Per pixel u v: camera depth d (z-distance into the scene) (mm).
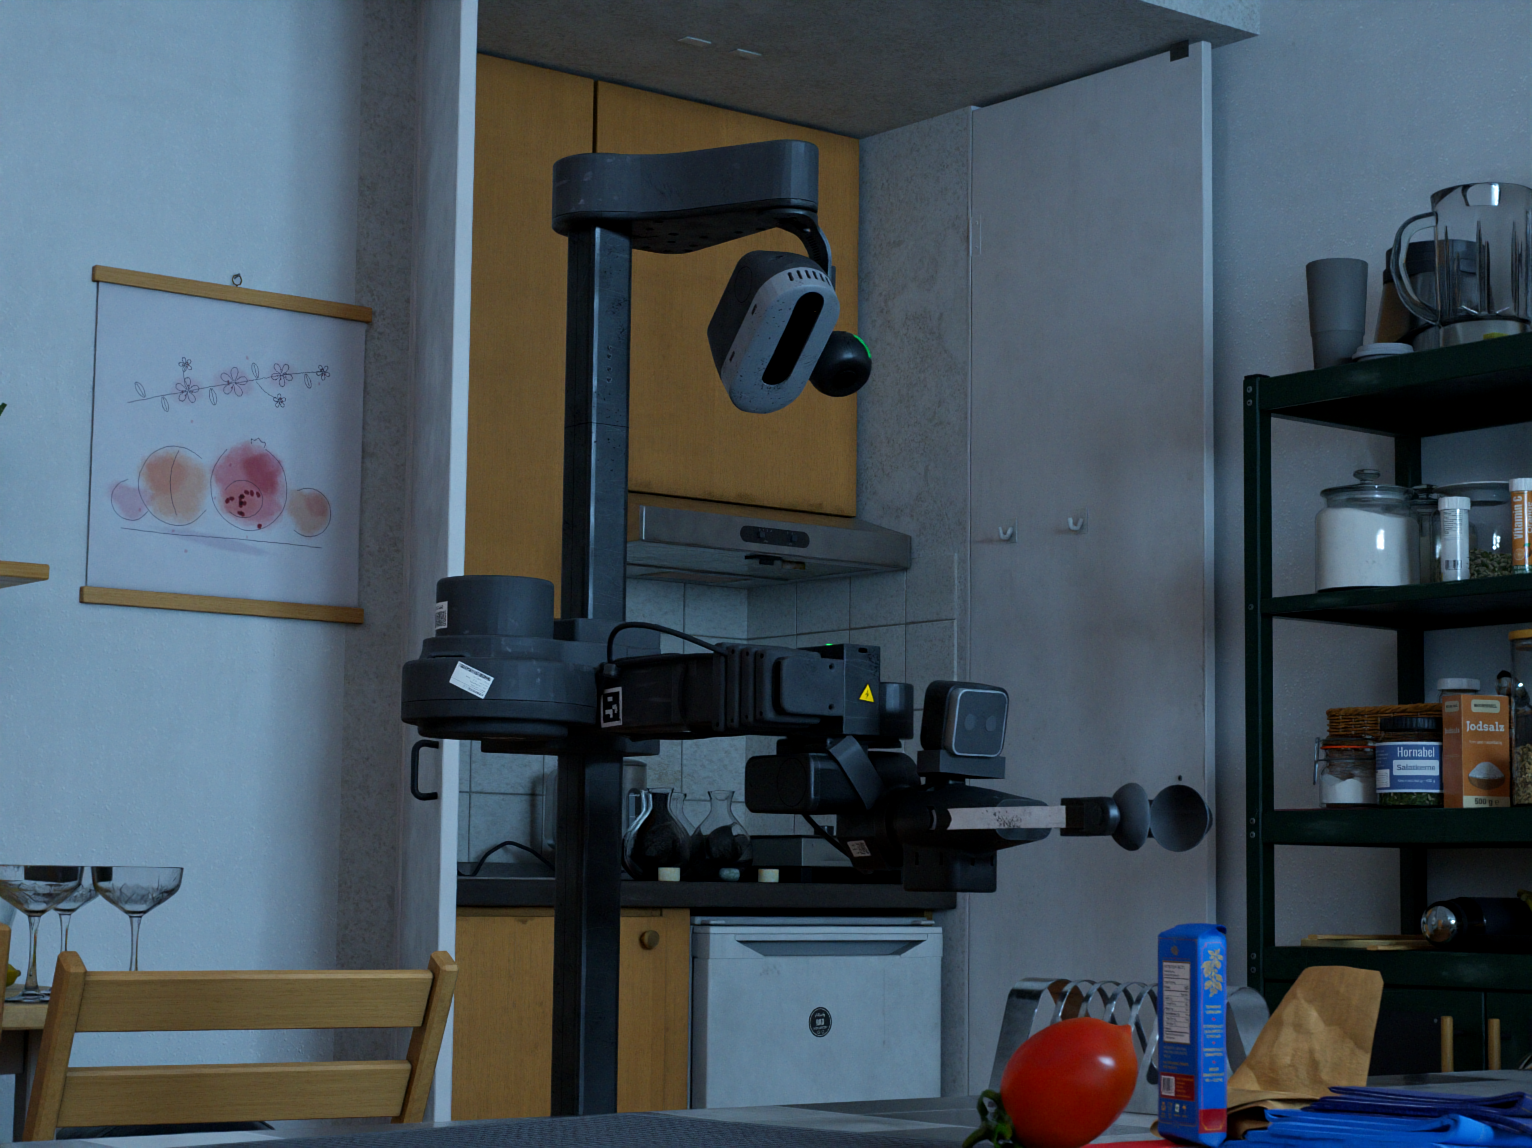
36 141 3850
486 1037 4225
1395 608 3999
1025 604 4734
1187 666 4435
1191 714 4420
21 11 3851
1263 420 3968
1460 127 4187
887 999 4699
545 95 4716
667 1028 4451
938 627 4895
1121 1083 1333
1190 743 4417
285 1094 2733
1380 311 4054
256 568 3998
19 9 3849
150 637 3897
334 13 4160
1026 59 4665
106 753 3843
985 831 1756
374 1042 4066
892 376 5053
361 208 4162
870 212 5137
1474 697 3688
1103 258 4653
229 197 4027
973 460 4864
